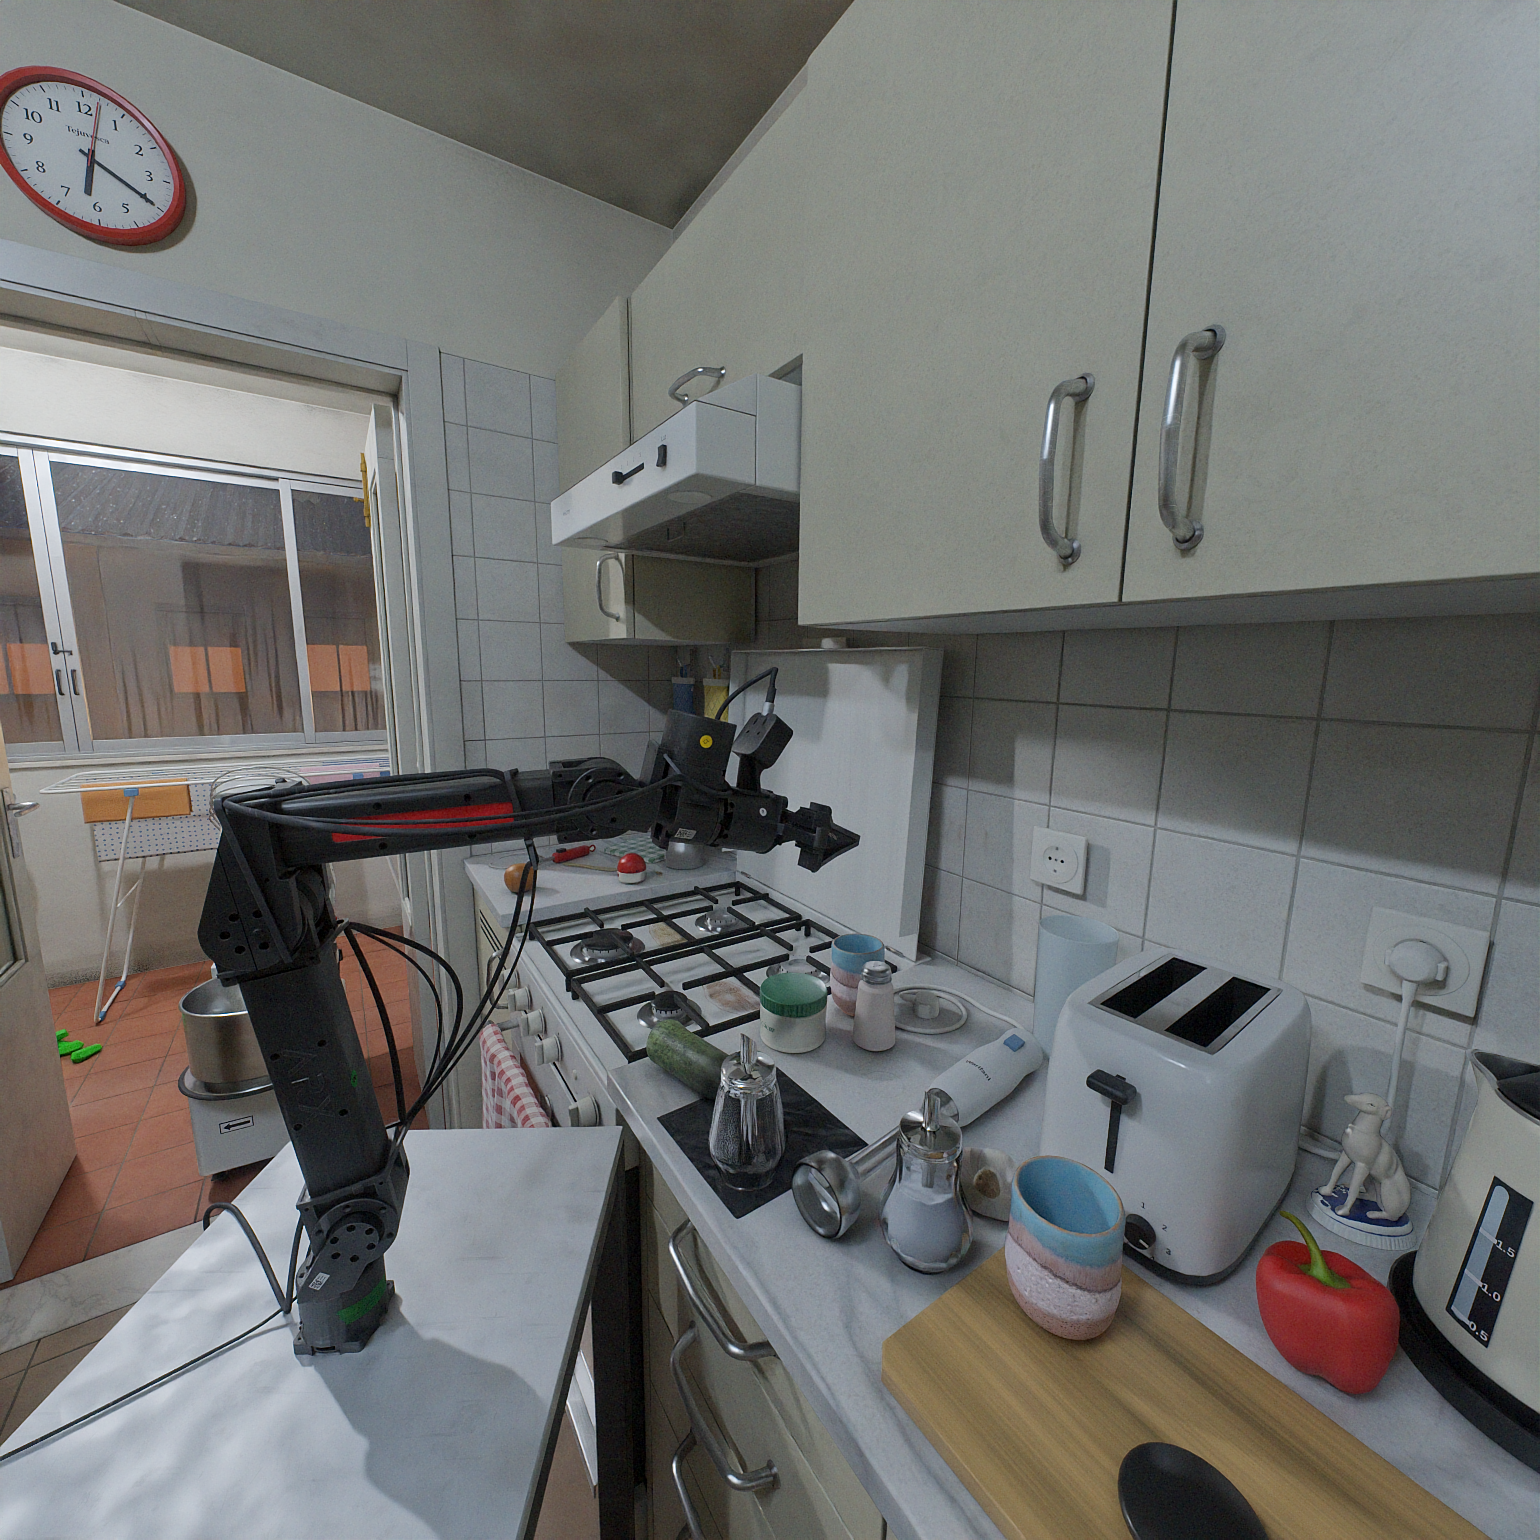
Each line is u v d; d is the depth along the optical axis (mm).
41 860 2708
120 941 2880
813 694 1326
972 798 1070
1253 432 437
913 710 1100
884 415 714
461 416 1542
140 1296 1444
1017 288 571
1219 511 457
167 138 1214
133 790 2435
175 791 2552
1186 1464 391
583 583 1576
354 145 1365
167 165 1206
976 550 629
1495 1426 425
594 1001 1073
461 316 1514
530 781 515
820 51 752
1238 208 434
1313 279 405
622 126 1417
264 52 1251
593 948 1220
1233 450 447
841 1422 439
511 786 502
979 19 580
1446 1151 630
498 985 1252
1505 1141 442
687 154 1493
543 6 1158
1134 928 865
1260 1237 582
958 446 636
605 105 1364
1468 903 604
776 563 1444
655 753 551
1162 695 813
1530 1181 425
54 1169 1708
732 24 1187
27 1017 1646
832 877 1291
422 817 489
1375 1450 423
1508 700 573
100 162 1160
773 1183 636
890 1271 545
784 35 1207
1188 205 458
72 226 1150
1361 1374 438
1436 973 594
